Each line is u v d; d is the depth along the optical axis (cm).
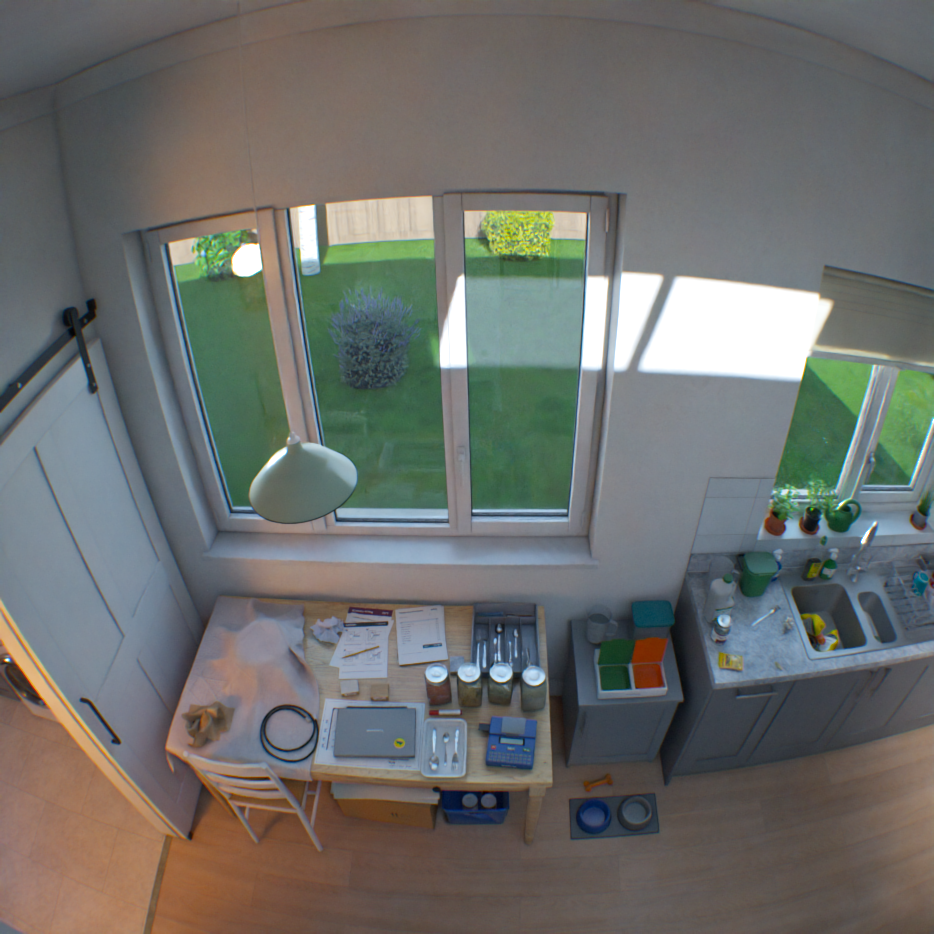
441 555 267.7
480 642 258.4
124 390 219.8
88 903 207.9
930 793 237.2
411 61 150.9
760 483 236.1
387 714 229.8
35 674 166.4
